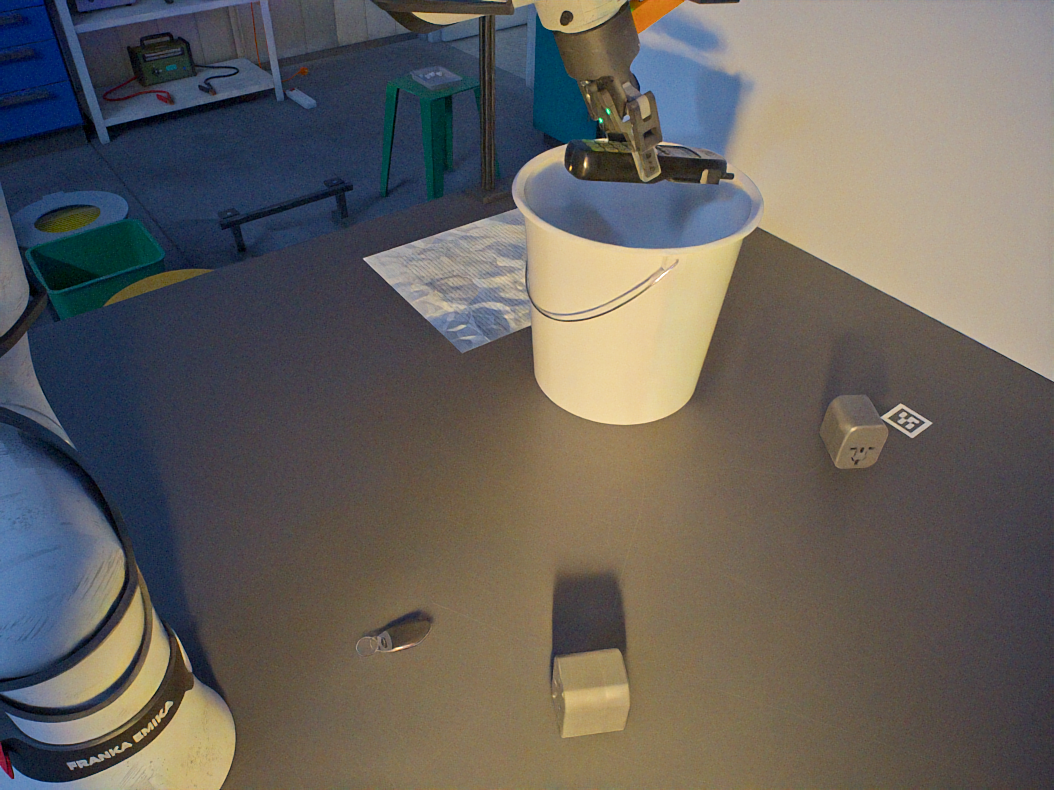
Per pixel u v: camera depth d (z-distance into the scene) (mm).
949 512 861
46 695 469
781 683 704
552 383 970
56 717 473
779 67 1194
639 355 879
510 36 4698
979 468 913
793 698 693
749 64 1236
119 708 514
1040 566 805
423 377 1027
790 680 706
